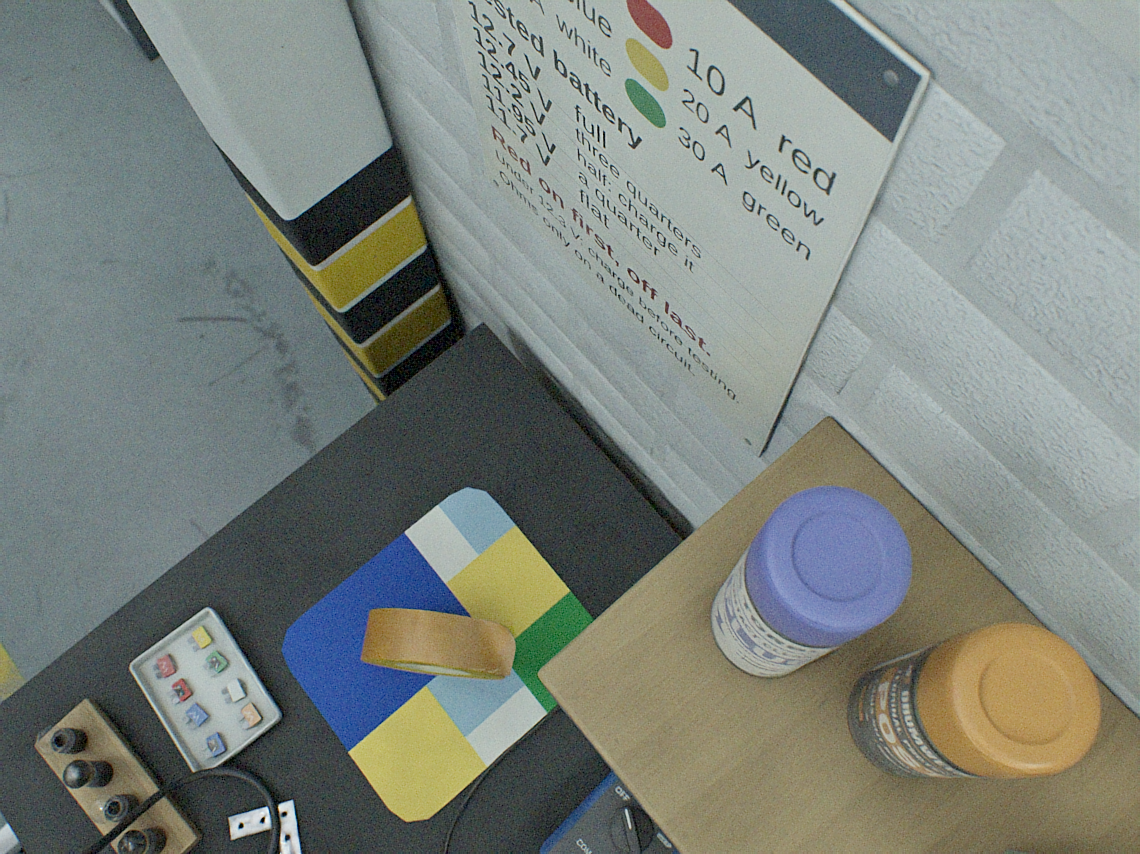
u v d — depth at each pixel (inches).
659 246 24.98
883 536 15.52
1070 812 21.04
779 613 15.82
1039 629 15.85
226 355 83.08
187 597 41.35
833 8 14.44
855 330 20.34
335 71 33.45
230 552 41.84
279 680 40.22
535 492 42.12
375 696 39.80
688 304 25.94
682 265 24.60
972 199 15.09
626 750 21.69
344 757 39.26
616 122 22.39
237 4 28.79
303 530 42.00
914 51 14.06
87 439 81.31
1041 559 20.51
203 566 41.71
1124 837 20.86
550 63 23.17
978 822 21.04
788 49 15.85
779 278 21.02
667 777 21.50
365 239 41.91
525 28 23.04
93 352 83.57
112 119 90.22
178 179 88.18
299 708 39.87
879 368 20.67
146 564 78.09
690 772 21.52
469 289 47.17
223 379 82.45
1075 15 11.28
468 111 30.51
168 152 89.02
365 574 41.26
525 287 38.69
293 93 32.88
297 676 40.15
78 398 82.40
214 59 29.67
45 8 94.06
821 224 18.37
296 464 80.06
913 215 16.38
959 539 22.91
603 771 38.76
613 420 41.40
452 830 38.21
